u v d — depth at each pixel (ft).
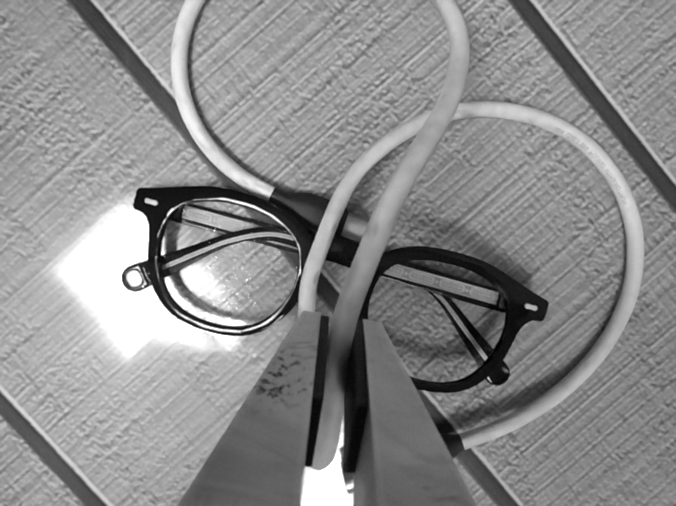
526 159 0.575
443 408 0.590
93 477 0.585
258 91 0.563
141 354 0.578
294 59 0.562
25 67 0.556
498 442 0.594
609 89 0.572
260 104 0.564
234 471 0.212
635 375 0.593
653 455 0.600
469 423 0.592
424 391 0.588
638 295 0.587
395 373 0.310
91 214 0.567
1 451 0.581
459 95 0.410
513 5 0.564
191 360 0.580
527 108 0.554
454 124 0.570
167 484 0.588
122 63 0.558
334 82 0.564
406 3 0.561
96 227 0.568
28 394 0.577
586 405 0.594
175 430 0.584
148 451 0.585
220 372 0.581
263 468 0.217
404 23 0.562
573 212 0.580
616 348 0.591
